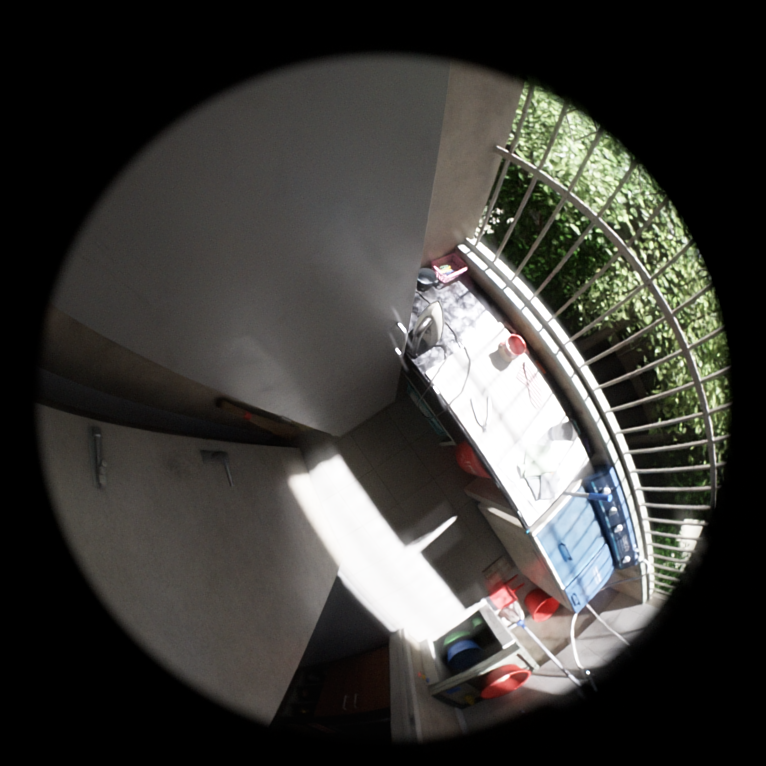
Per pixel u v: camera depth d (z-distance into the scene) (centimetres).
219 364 31.7
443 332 91.5
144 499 32.2
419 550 148.3
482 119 29.9
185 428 83.1
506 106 23.8
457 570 143.4
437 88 8.6
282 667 34.7
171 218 10.6
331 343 49.2
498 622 106.1
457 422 83.8
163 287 15.5
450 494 157.2
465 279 97.7
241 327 28.9
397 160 18.1
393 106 10.6
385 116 11.7
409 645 110.7
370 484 159.7
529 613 124.0
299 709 57.1
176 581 28.4
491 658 76.8
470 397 84.4
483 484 139.0
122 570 16.5
